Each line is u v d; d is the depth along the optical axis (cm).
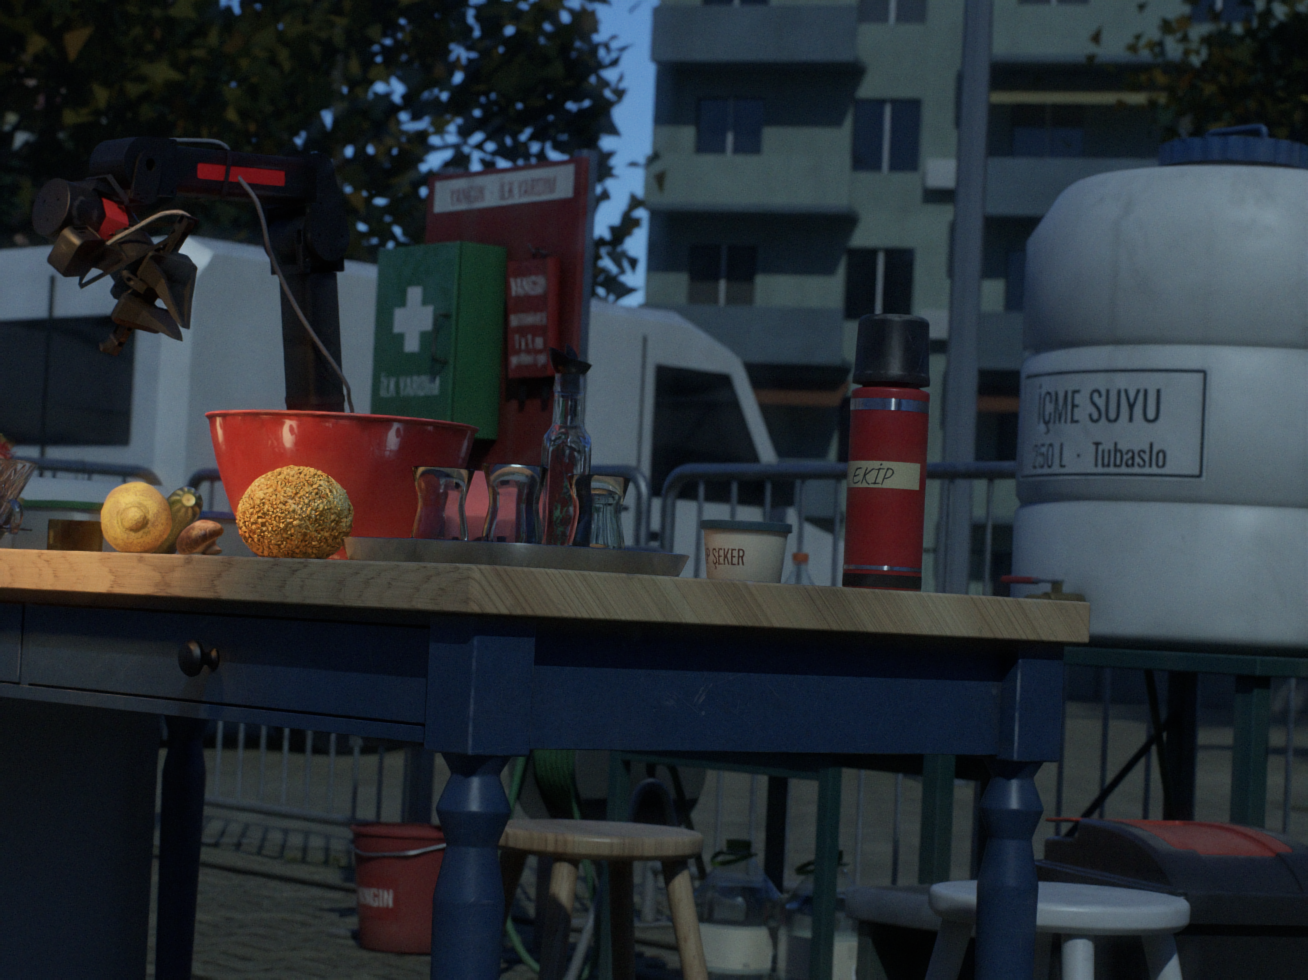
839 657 276.7
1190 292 482.4
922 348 291.5
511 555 265.8
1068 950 328.8
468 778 248.9
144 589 283.2
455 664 248.7
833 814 516.1
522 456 656.4
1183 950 358.0
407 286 669.6
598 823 418.4
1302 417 480.0
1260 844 374.2
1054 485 496.9
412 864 640.1
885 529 289.3
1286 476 479.3
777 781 584.0
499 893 249.4
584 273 649.8
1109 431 488.1
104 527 308.7
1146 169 495.2
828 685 275.9
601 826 414.8
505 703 249.0
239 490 309.1
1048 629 289.1
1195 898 356.5
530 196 660.0
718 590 261.8
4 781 401.4
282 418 303.4
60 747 404.8
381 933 642.3
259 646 274.6
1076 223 497.0
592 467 749.3
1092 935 329.8
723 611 262.2
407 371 667.5
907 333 290.5
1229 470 479.5
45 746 403.9
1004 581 494.0
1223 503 480.2
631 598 255.4
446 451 309.5
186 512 324.7
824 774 516.6
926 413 291.9
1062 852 387.7
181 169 322.2
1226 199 484.1
